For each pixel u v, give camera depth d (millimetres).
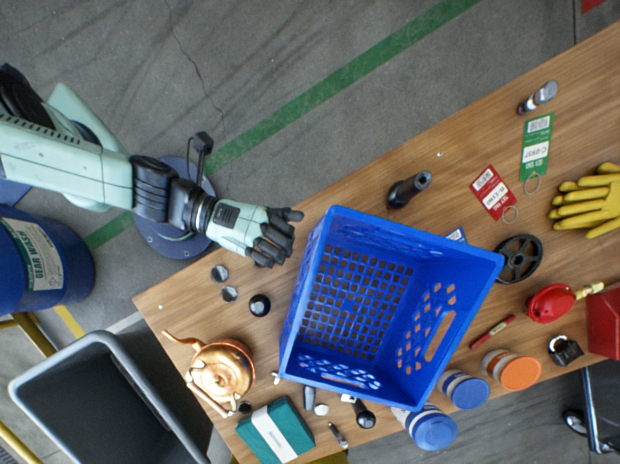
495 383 831
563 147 600
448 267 585
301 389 869
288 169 1334
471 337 778
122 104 1262
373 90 1204
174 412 1142
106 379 1541
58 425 1205
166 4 1126
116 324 1691
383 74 1182
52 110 580
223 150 1314
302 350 767
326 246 700
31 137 316
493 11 1094
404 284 729
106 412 1455
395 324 758
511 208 650
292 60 1177
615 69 548
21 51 1204
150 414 1747
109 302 1638
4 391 3267
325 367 672
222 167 1342
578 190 615
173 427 1127
